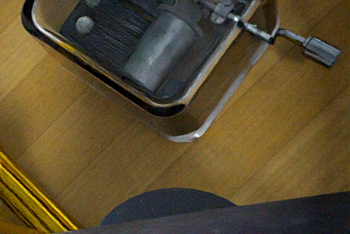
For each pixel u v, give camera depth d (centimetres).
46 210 20.2
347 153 19.4
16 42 23.5
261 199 19.8
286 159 19.8
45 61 23.0
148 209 8.8
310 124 19.9
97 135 21.8
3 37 23.7
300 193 19.5
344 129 19.6
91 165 21.6
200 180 20.4
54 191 21.8
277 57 20.6
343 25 20.3
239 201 20.0
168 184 20.7
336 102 19.8
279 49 20.7
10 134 22.7
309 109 20.0
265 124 20.3
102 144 21.6
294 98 20.2
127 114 21.6
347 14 20.3
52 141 22.2
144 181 20.9
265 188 19.8
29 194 20.5
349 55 20.0
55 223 19.8
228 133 20.5
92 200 21.3
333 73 20.0
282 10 20.9
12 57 23.4
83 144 21.8
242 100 20.6
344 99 19.8
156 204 8.8
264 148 20.1
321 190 19.4
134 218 8.8
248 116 20.5
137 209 8.8
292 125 20.0
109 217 9.0
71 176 21.7
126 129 21.5
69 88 22.5
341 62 20.0
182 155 20.8
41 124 22.5
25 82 23.0
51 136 22.2
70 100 22.3
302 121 20.0
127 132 21.5
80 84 22.4
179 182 20.6
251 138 20.3
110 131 21.7
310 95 20.1
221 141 20.5
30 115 22.7
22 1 23.8
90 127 21.9
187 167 20.6
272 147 20.0
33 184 20.9
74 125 22.1
